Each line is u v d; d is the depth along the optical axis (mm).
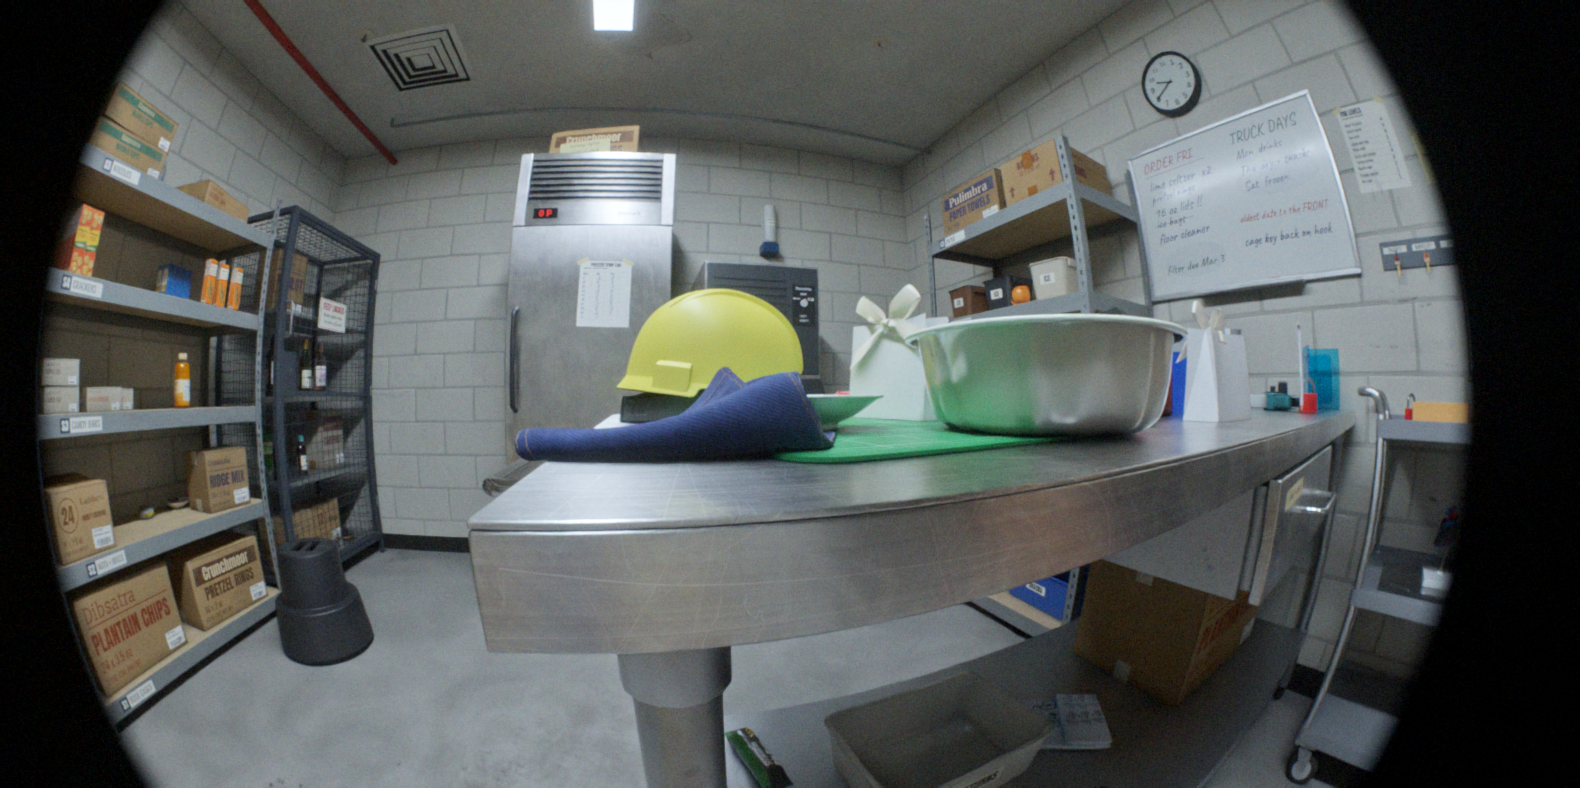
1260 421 379
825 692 1308
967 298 1914
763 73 2044
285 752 571
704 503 143
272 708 697
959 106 2194
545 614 116
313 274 2016
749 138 2745
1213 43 756
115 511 517
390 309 2296
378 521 2212
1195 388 434
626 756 982
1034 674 904
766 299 2175
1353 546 513
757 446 237
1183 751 473
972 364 310
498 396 2490
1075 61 1437
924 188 2824
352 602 1214
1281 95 582
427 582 1930
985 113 2128
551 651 117
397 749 789
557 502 139
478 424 2462
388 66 1435
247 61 870
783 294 2194
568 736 1032
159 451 823
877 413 576
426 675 1173
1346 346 576
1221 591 306
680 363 530
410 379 2345
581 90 2072
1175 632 661
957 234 1872
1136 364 249
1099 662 858
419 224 2318
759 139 2759
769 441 236
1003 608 1587
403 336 2326
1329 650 502
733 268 2134
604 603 120
